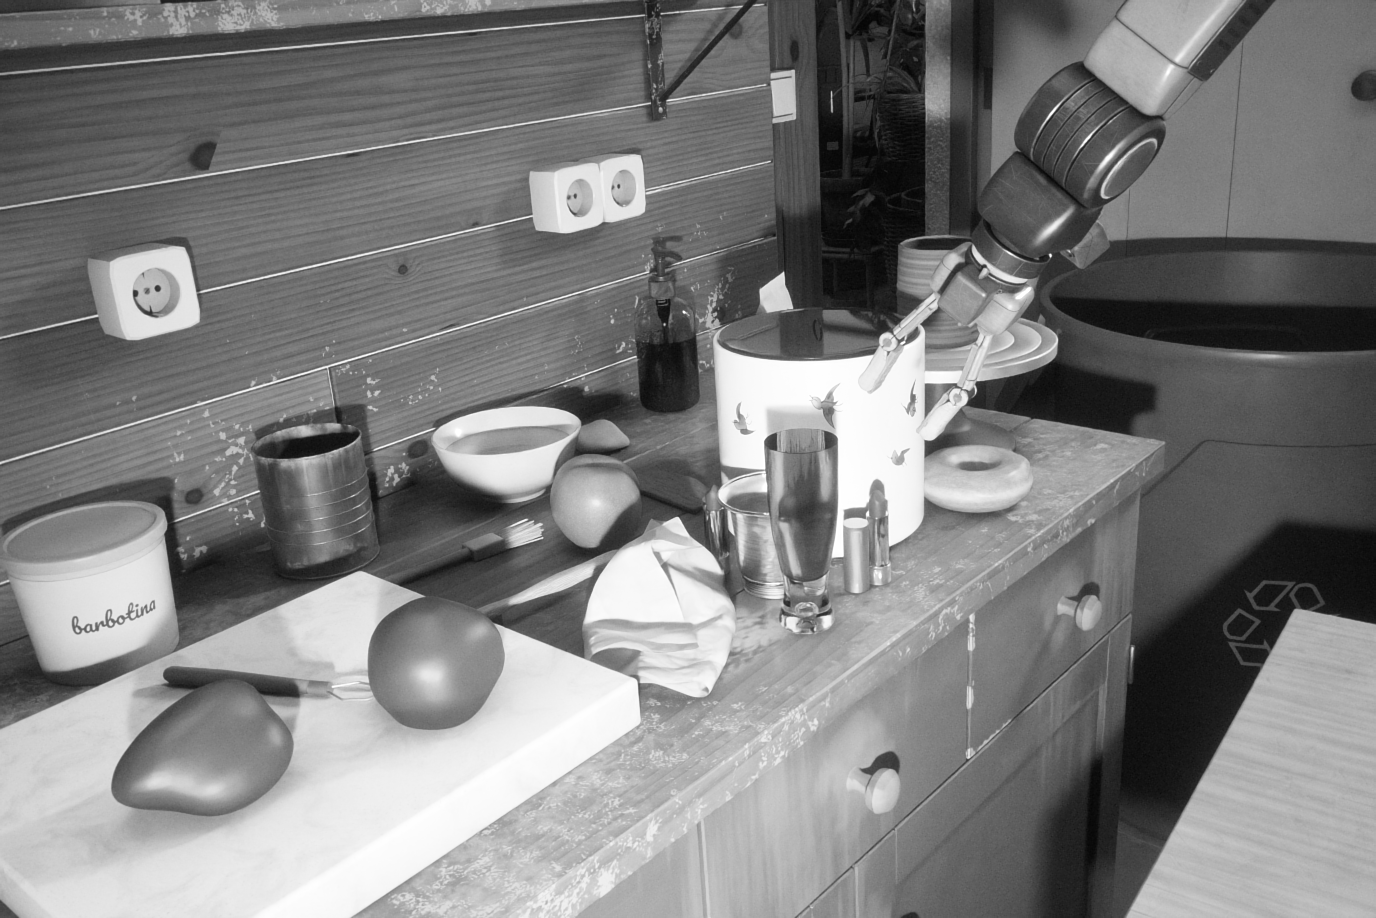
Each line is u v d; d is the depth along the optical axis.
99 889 0.651
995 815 1.159
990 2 2.462
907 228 3.314
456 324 1.280
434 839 0.702
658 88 1.422
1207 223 2.319
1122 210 2.398
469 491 1.243
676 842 0.785
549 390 1.394
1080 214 0.695
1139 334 2.121
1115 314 2.093
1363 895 0.771
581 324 1.410
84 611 0.902
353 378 1.200
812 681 0.863
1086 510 1.128
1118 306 2.091
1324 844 0.817
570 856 0.705
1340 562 1.653
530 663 0.842
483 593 1.027
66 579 0.890
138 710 0.818
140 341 1.039
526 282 1.339
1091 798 1.338
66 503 1.019
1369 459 1.599
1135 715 1.858
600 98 1.368
